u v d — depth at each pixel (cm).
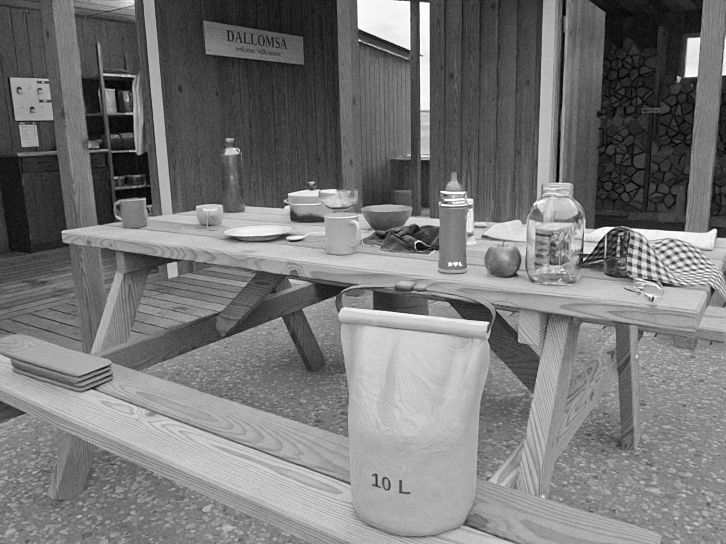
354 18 357.7
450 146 485.4
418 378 85.8
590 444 202.6
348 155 373.0
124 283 186.0
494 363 275.4
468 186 483.5
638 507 167.9
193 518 168.3
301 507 96.2
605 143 707.8
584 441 204.6
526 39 435.8
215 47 464.7
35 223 565.1
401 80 885.1
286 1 526.1
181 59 443.2
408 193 798.9
